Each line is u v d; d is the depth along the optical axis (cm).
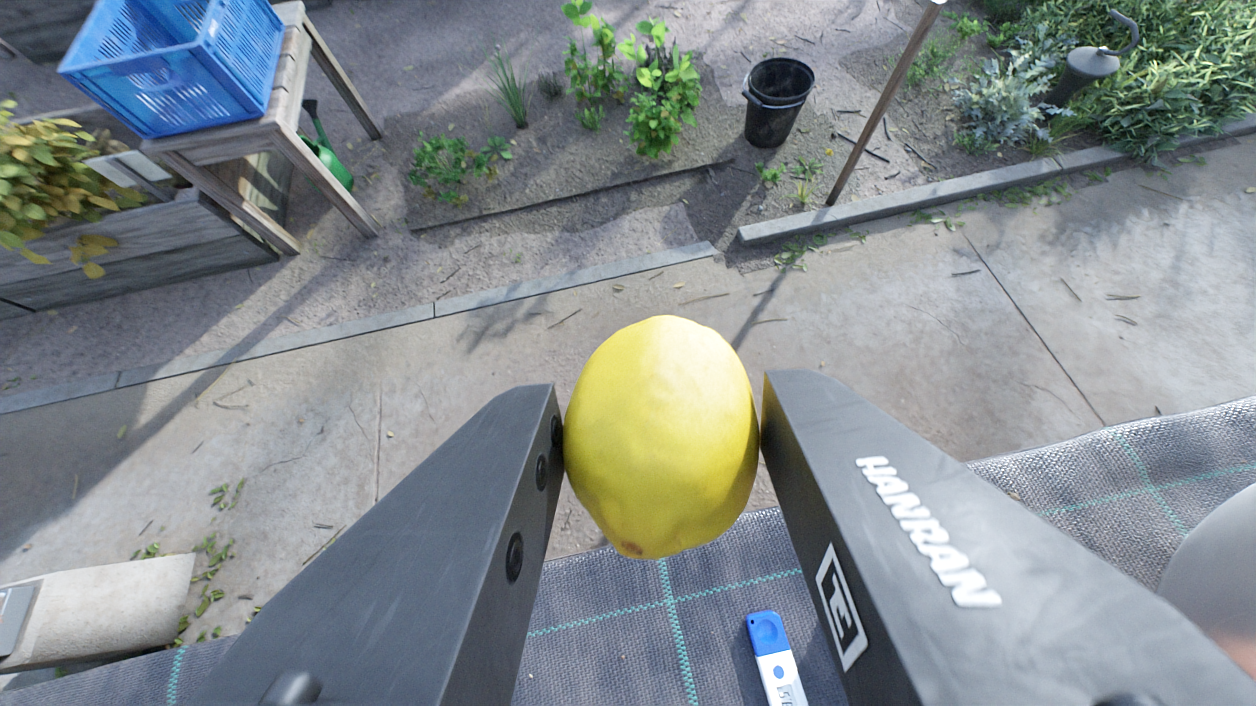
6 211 104.6
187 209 118.4
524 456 8.5
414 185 149.7
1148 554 24.2
